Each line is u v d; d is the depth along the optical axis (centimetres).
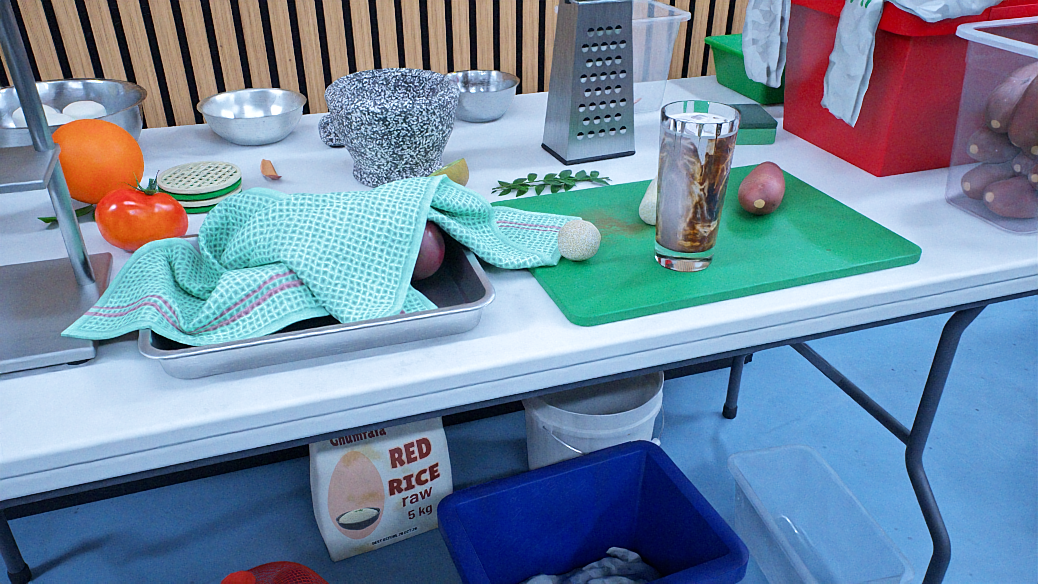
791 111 120.5
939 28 92.8
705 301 78.5
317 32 131.6
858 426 179.5
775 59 114.1
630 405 167.5
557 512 136.8
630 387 165.9
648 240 88.1
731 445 173.8
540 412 148.2
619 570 137.2
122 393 66.4
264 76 132.2
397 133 97.4
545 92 140.7
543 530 137.2
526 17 141.4
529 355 71.3
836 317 81.8
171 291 75.4
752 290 79.9
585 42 104.4
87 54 122.9
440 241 79.8
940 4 90.4
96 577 143.9
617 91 109.0
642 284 79.7
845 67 101.7
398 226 76.7
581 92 107.1
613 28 105.1
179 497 160.5
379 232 76.3
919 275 83.8
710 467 167.9
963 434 177.4
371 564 145.9
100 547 149.7
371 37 135.8
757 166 97.4
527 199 97.7
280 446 73.3
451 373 69.3
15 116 105.8
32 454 60.5
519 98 137.6
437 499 149.5
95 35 122.0
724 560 118.5
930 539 151.6
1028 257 87.2
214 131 116.2
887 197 101.1
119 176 92.5
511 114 130.1
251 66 130.9
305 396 66.1
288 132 117.9
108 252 84.2
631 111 111.1
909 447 129.1
